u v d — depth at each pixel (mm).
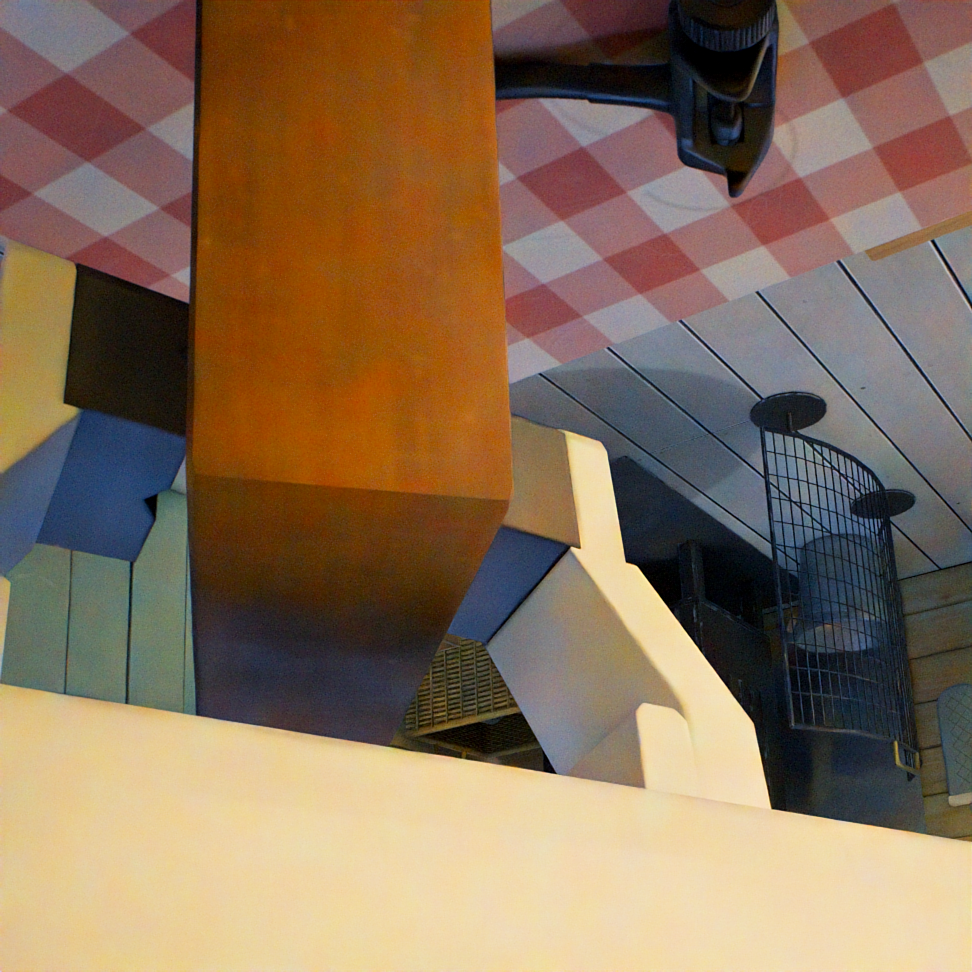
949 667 3108
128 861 71
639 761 110
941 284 1968
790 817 107
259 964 73
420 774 87
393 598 95
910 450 2514
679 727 114
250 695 115
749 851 101
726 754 116
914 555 3063
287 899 76
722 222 593
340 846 80
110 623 2184
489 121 88
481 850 86
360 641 104
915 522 2868
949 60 506
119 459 101
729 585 3145
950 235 1849
